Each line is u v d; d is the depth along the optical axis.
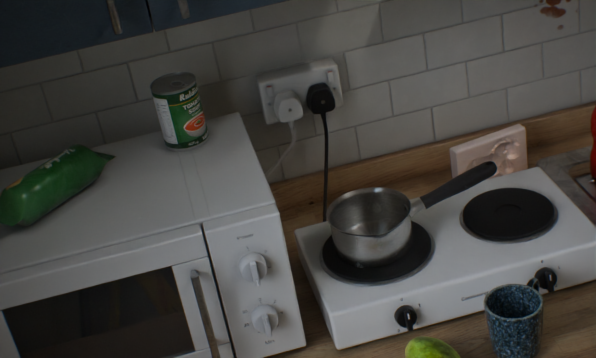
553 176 1.865
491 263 1.549
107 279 1.407
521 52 1.882
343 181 1.918
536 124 1.952
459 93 1.895
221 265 1.438
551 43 1.887
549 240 1.576
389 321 1.528
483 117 1.932
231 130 1.660
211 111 1.802
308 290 1.691
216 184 1.512
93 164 1.548
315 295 1.636
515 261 1.544
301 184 1.901
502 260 1.551
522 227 1.601
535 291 1.444
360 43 1.801
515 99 1.929
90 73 1.718
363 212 1.668
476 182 1.592
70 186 1.518
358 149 1.908
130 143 1.680
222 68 1.767
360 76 1.833
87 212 1.503
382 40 1.809
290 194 1.906
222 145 1.619
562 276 1.559
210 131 1.669
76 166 1.526
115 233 1.437
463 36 1.839
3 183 1.630
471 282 1.533
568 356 1.451
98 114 1.758
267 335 1.475
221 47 1.747
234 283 1.458
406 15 1.794
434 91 1.882
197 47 1.738
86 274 1.396
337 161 1.909
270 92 1.757
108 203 1.516
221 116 1.712
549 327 1.511
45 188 1.484
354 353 1.533
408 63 1.841
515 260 1.546
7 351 1.429
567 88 1.943
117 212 1.488
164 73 1.748
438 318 1.542
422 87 1.872
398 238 1.558
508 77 1.902
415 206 1.599
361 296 1.531
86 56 1.702
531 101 1.939
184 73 1.626
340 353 1.538
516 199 1.674
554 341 1.483
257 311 1.477
